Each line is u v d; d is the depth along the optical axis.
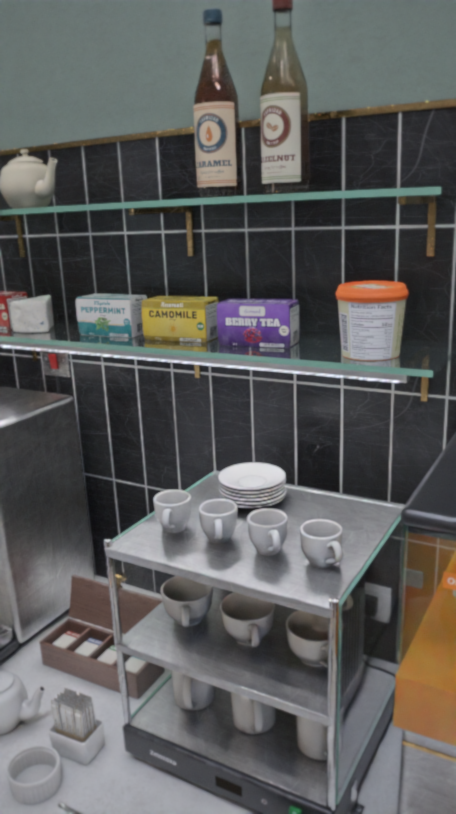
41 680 1.400
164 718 1.175
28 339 1.381
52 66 1.428
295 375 1.335
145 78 1.325
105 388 1.600
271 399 1.378
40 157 1.506
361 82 1.123
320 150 1.185
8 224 1.612
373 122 1.126
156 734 1.139
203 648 1.091
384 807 1.065
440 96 1.068
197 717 1.174
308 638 1.081
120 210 1.436
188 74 1.277
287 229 1.258
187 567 0.993
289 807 1.012
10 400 1.524
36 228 1.570
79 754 1.168
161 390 1.516
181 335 1.270
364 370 1.032
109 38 1.340
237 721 1.135
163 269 1.423
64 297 1.585
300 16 1.142
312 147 1.191
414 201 0.992
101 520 1.734
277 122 1.054
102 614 1.470
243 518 1.143
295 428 1.369
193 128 1.293
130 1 1.294
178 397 1.497
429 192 0.912
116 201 1.435
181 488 1.567
